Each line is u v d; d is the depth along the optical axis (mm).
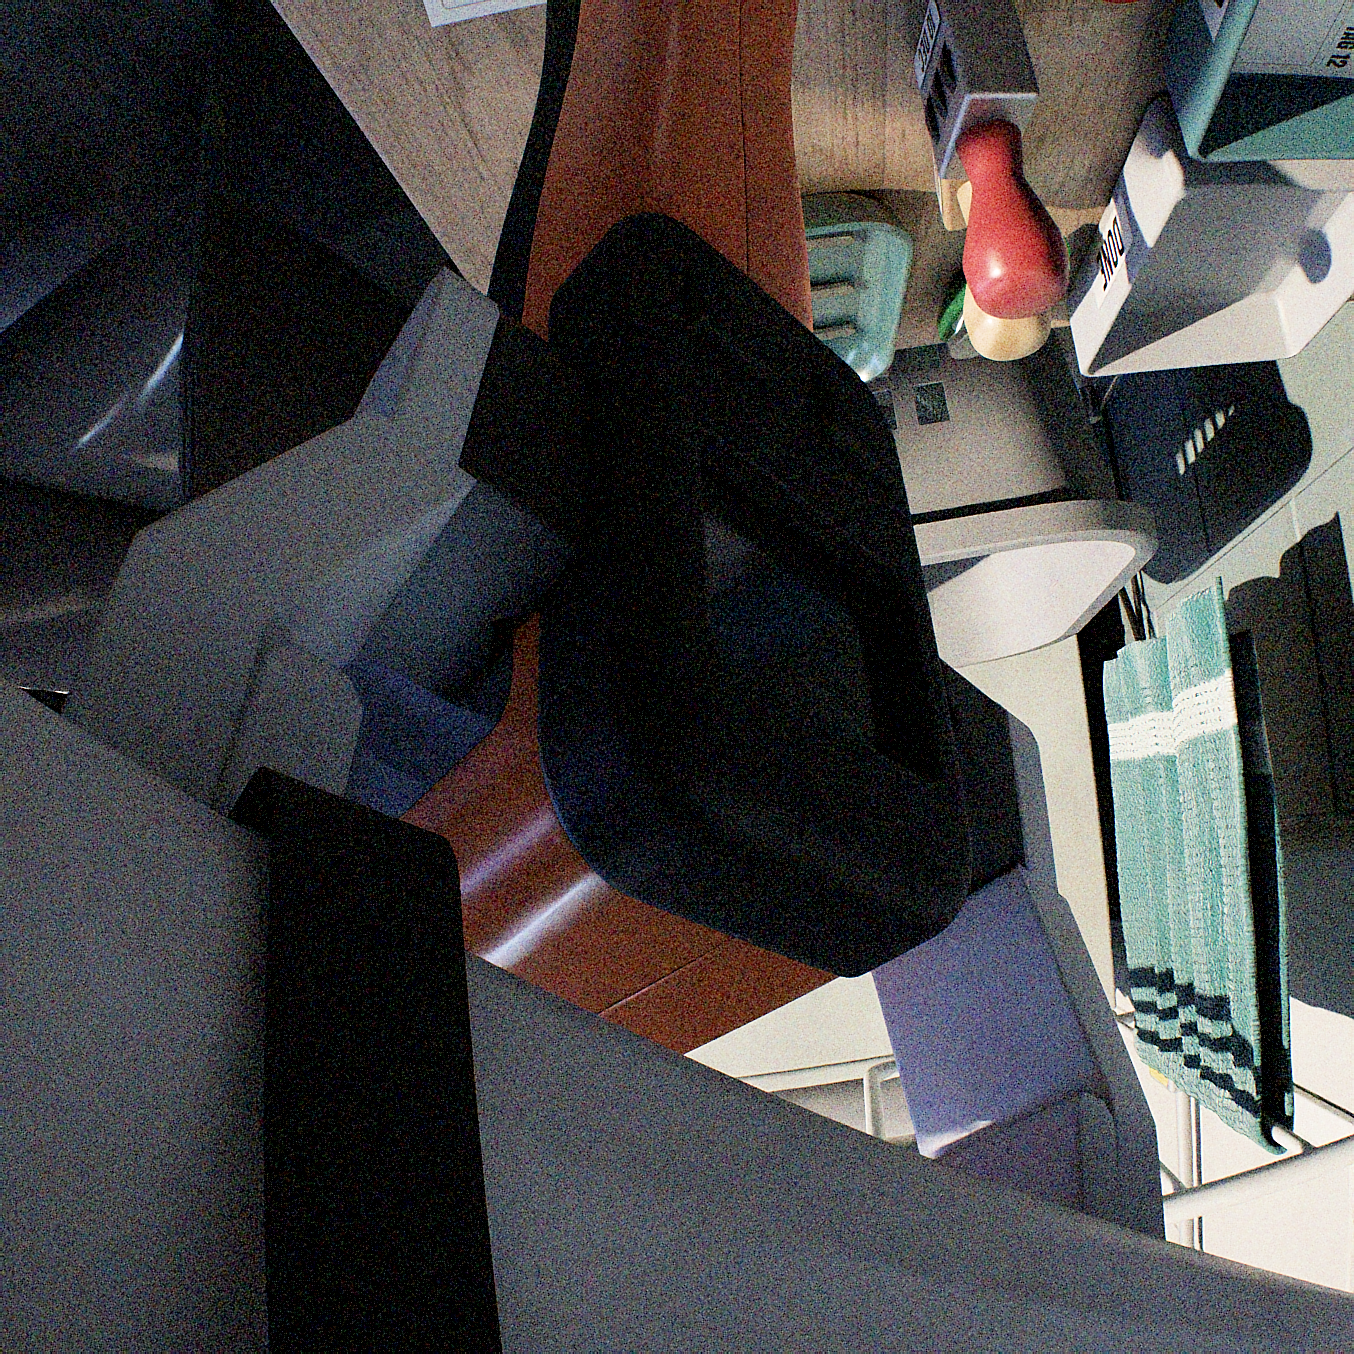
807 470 86
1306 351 702
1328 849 766
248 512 53
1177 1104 1155
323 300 1457
